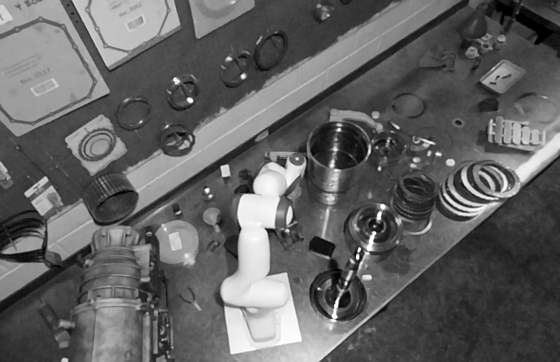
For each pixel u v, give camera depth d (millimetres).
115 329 1428
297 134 2211
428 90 2292
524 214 2858
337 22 1837
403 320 2578
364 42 2166
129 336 1441
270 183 1340
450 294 2634
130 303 1503
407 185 2007
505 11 2961
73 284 1894
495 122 2093
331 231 1929
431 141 2024
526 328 2505
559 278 2634
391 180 2036
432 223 1912
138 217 1993
